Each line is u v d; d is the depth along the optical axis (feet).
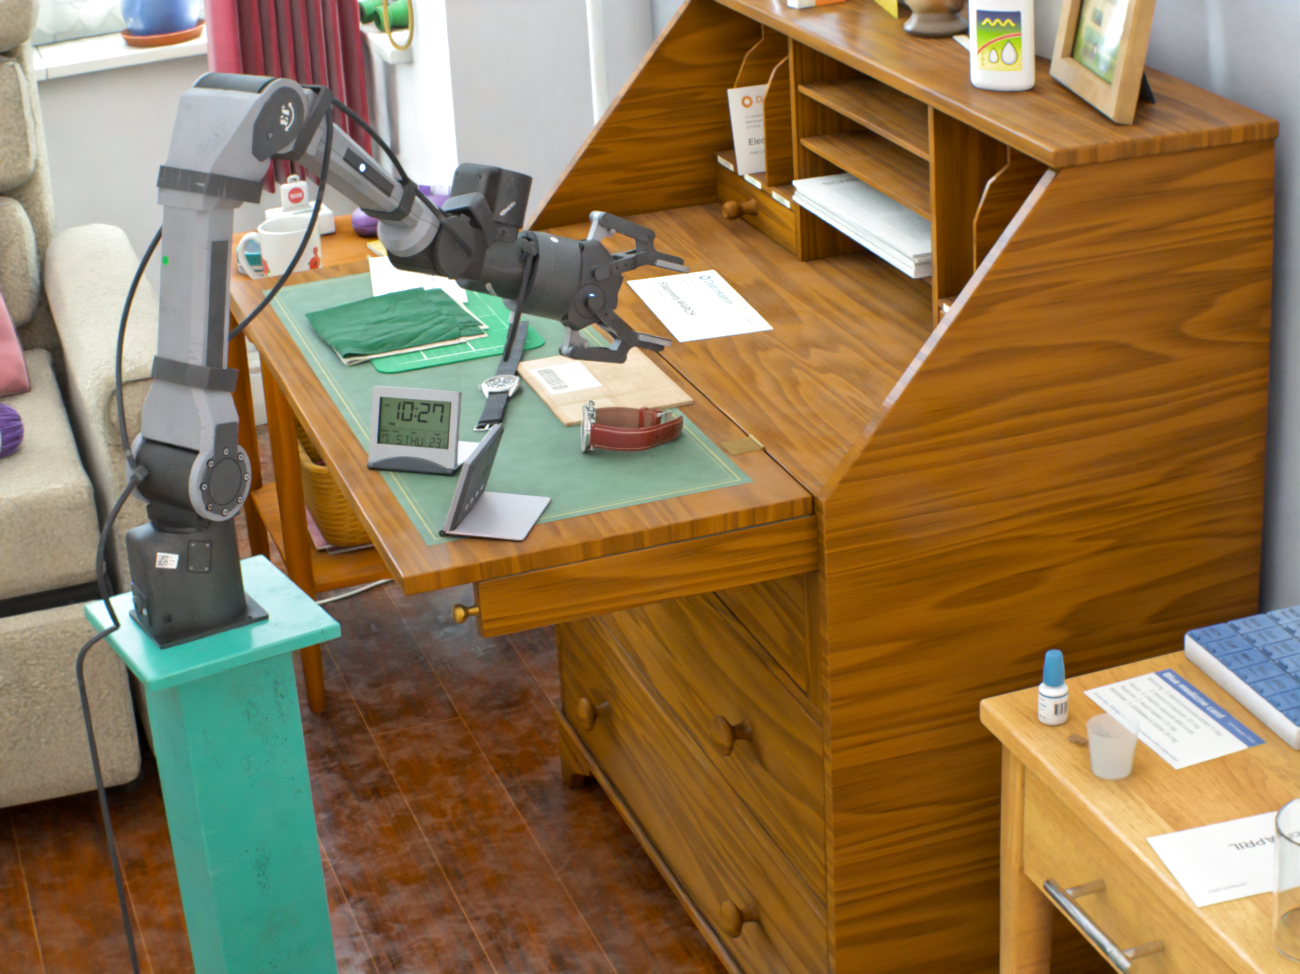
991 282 6.557
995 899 7.352
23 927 9.264
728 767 7.923
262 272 10.688
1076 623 7.071
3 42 10.540
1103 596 7.069
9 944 9.151
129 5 13.116
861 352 7.718
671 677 8.375
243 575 6.465
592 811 9.906
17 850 9.822
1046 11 7.393
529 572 6.477
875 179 7.909
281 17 12.987
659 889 9.323
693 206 9.346
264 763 6.292
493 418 7.322
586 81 12.143
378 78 13.584
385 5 12.403
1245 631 6.576
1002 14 6.966
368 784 10.215
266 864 6.394
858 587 6.765
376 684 11.070
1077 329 6.705
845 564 6.723
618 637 8.954
